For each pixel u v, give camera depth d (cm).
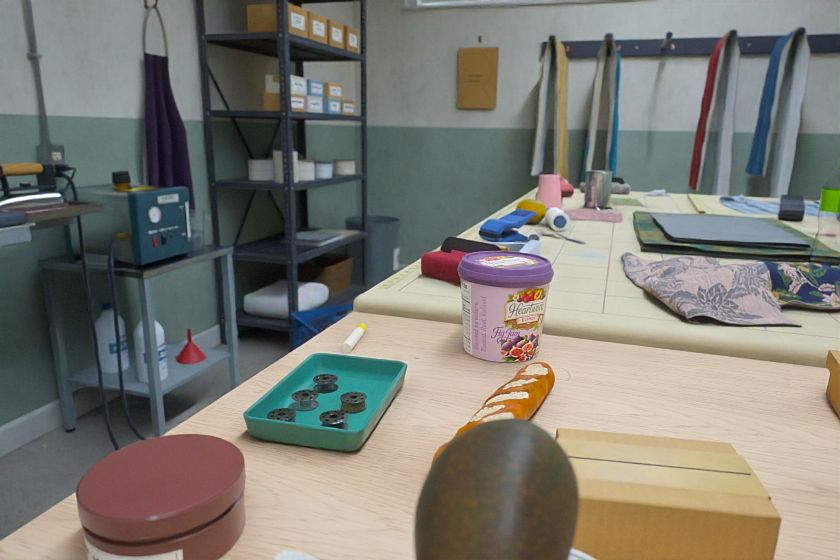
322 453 49.3
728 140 337.5
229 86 306.1
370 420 50.3
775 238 128.5
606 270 108.6
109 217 198.9
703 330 76.1
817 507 43.4
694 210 198.6
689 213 177.3
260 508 42.0
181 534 34.8
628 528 34.9
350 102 340.9
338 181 329.6
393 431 53.1
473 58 410.0
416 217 453.4
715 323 79.0
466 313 70.6
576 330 78.7
